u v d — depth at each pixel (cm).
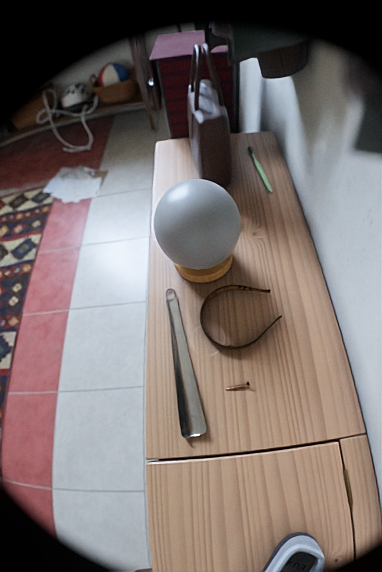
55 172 138.0
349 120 32.3
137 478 73.4
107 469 74.5
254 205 56.7
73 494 71.1
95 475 73.8
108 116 162.7
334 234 42.8
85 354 90.8
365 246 33.9
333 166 39.5
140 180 129.5
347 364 41.2
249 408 39.0
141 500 70.7
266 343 43.2
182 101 63.3
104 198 125.0
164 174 62.5
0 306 100.3
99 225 117.2
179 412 38.3
